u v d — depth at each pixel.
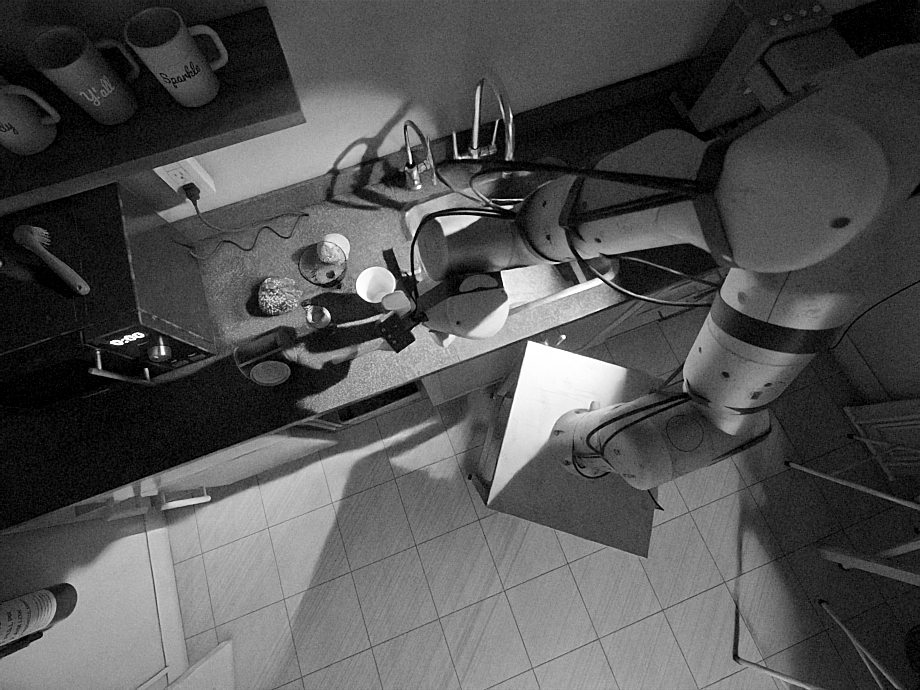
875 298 1.673
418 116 1.008
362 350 1.015
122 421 0.972
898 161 0.225
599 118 1.210
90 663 1.252
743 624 1.622
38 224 0.817
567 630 1.623
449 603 1.654
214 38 0.574
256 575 1.690
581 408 0.939
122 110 0.596
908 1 1.258
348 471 1.803
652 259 1.077
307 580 1.683
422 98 0.963
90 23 0.619
